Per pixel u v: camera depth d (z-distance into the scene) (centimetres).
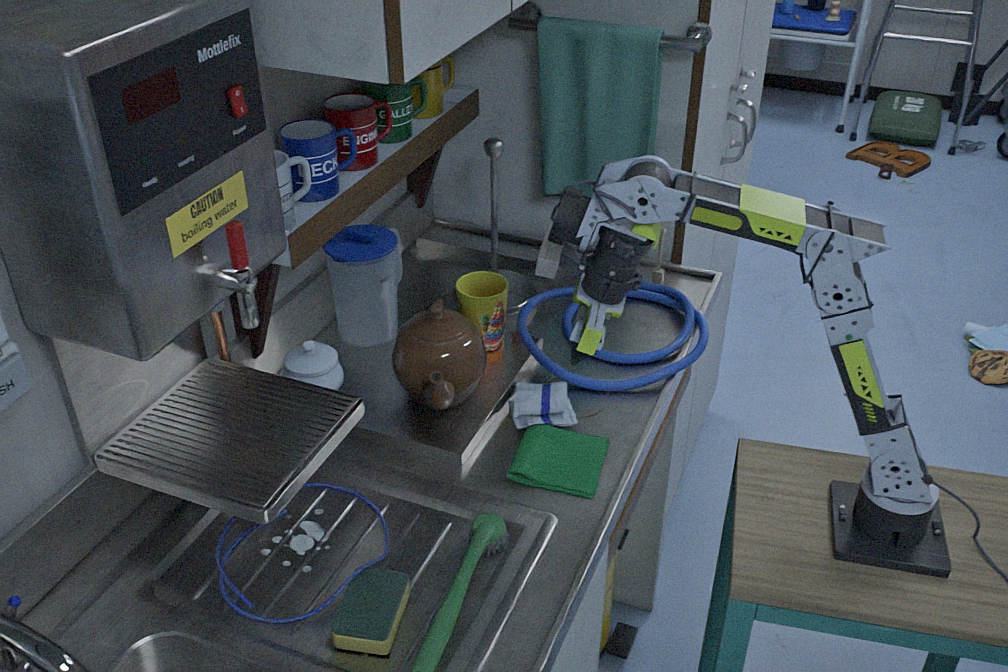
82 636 107.2
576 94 159.9
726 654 127.7
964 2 464.8
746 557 125.7
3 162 90.7
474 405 142.3
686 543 241.7
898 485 120.8
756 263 360.3
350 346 155.1
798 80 513.3
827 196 408.2
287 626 109.1
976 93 473.2
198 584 114.2
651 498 205.3
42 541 109.9
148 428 123.0
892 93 480.6
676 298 162.6
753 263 360.3
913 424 281.0
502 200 185.7
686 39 149.2
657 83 156.7
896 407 121.5
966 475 138.8
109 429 117.7
